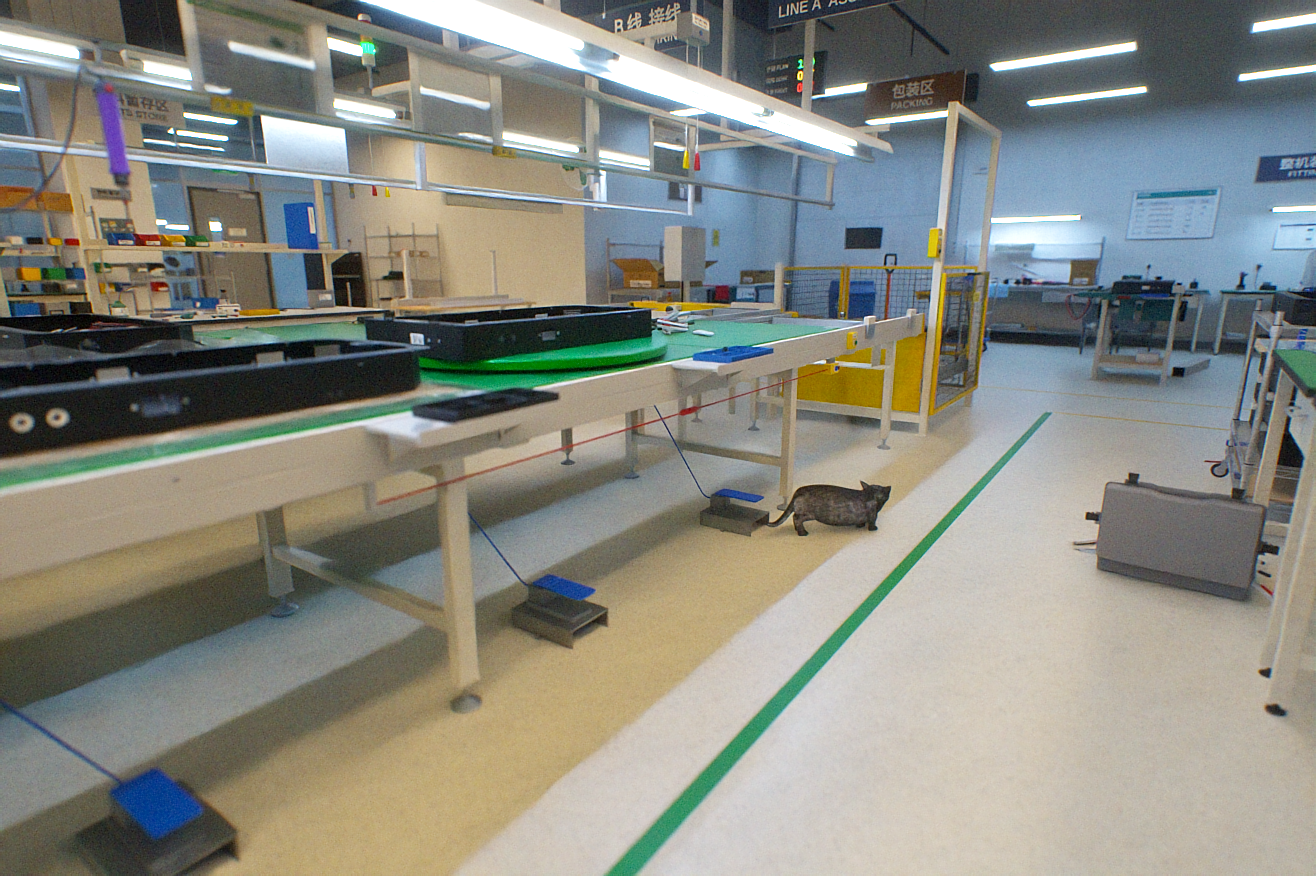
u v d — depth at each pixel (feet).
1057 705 6.110
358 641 7.147
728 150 37.749
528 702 6.145
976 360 18.555
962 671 6.608
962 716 5.957
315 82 6.575
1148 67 30.002
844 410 14.805
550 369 6.746
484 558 9.139
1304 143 27.807
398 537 9.849
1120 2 30.128
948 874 4.432
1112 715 5.981
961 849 4.619
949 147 14.192
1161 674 6.577
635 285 29.578
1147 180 30.716
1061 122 32.059
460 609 5.829
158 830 4.184
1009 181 33.643
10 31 7.548
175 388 4.402
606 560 9.068
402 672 6.603
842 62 36.927
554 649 6.983
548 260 31.076
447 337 6.586
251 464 4.227
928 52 34.568
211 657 6.877
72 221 28.855
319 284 37.510
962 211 35.028
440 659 6.816
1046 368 25.387
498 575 8.640
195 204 33.827
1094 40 30.851
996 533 9.964
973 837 4.715
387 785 5.184
